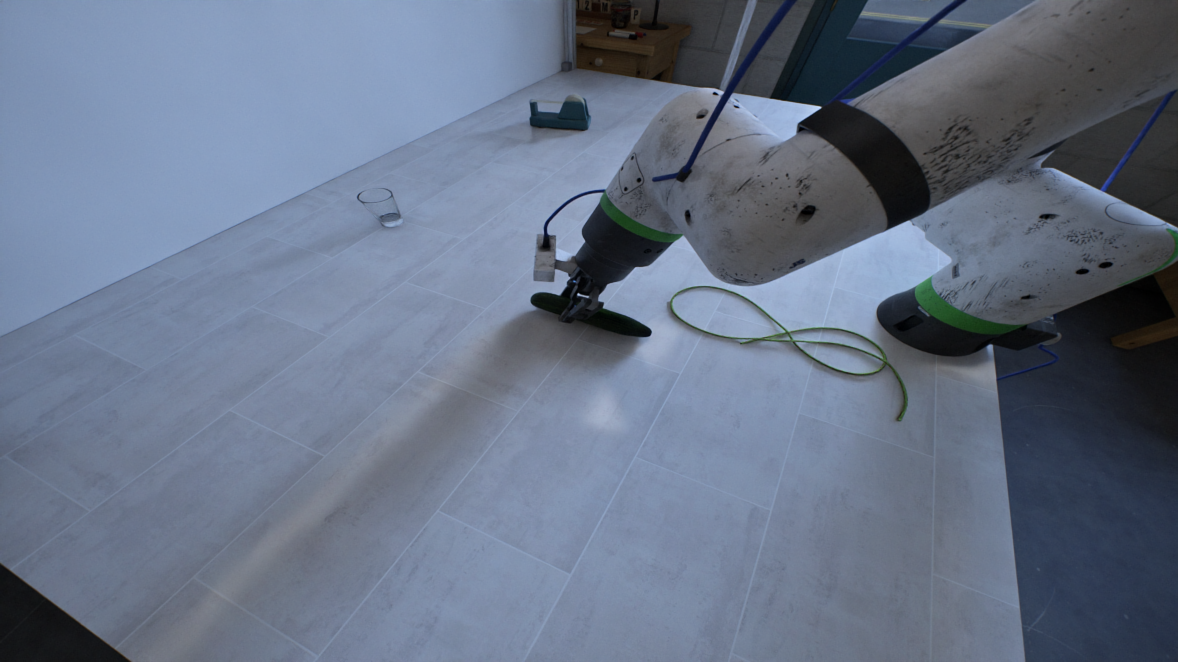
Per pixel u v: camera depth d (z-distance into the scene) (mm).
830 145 208
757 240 236
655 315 579
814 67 1572
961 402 493
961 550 383
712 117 213
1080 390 1456
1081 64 166
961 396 499
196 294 586
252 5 573
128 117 524
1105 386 1471
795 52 1553
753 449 446
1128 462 1276
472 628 335
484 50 978
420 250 666
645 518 395
